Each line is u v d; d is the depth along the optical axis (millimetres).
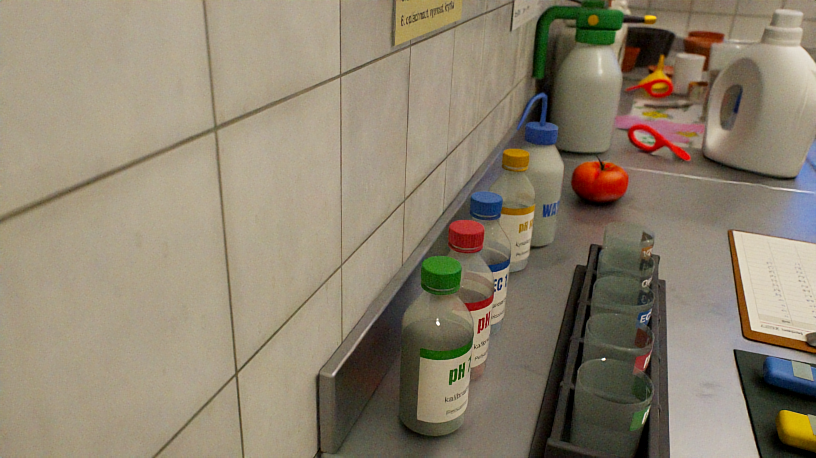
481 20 832
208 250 343
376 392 612
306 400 502
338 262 516
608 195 1036
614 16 1226
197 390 356
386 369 636
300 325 468
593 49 1241
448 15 676
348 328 562
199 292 342
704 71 2212
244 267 381
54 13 230
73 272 258
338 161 482
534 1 1175
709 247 931
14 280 233
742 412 608
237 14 332
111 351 286
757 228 1000
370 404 596
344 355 528
